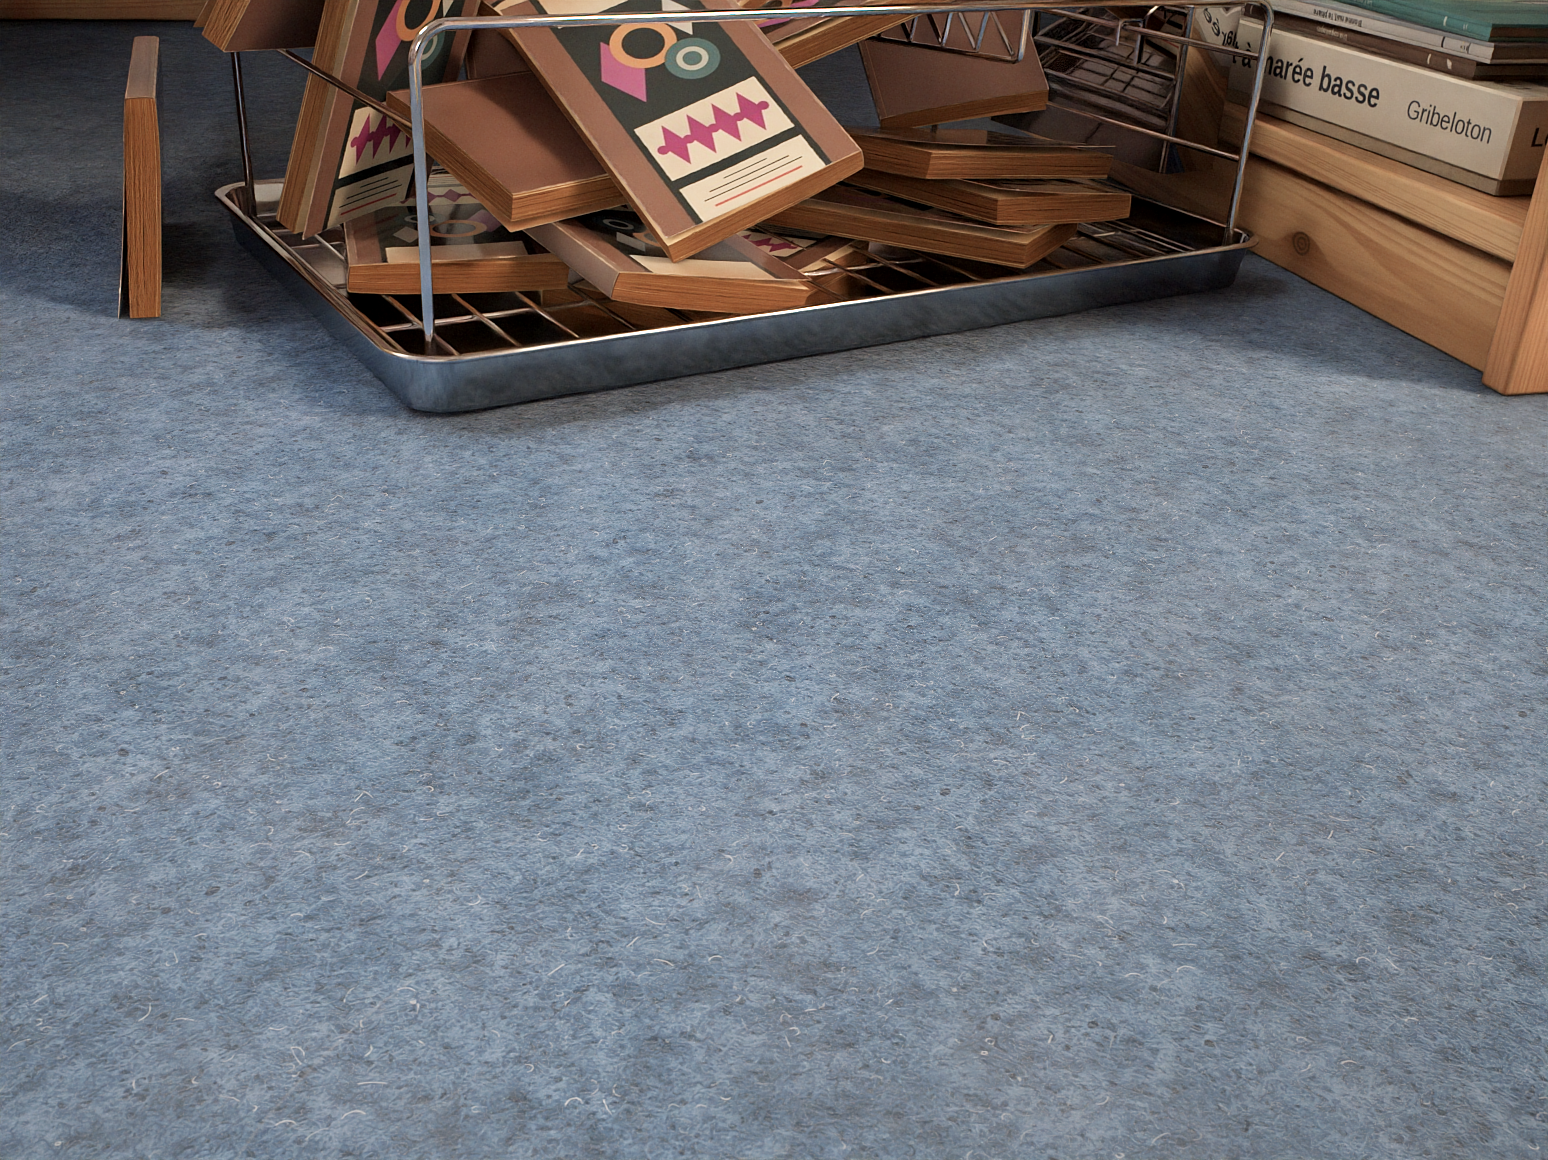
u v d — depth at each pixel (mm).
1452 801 452
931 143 869
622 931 385
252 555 553
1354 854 427
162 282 822
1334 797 451
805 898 400
